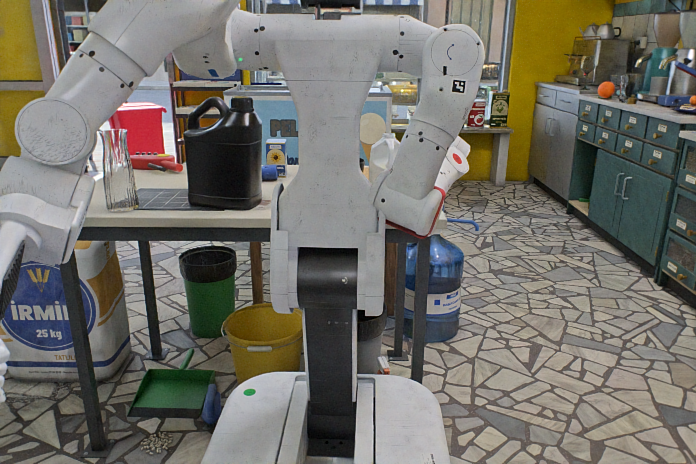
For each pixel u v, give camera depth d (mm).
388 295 2492
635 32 4219
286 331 2078
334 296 1066
